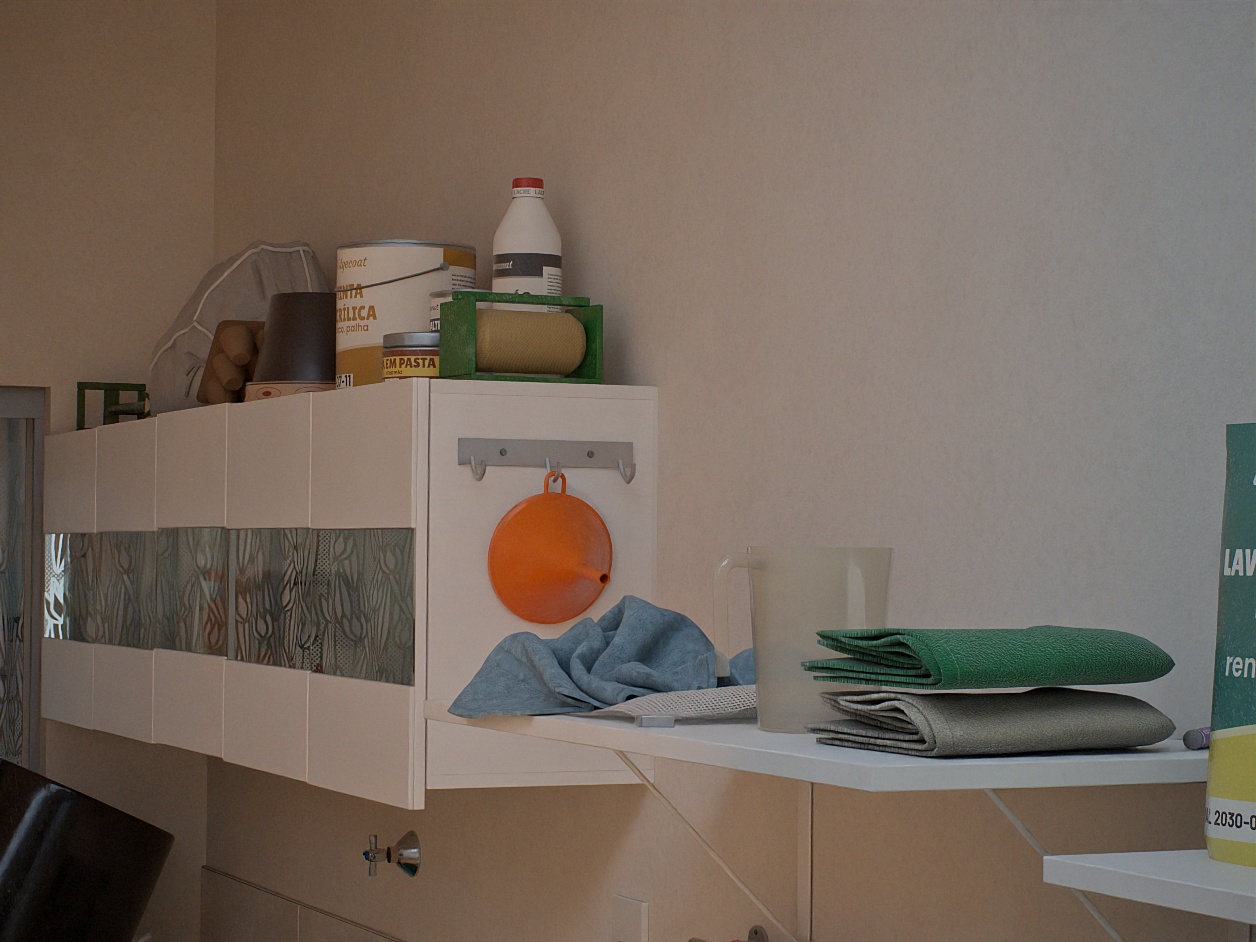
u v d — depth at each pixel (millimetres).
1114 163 2307
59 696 4476
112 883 4262
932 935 2550
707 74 3010
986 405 2482
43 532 4666
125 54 4694
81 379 4654
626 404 3095
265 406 3485
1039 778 1959
